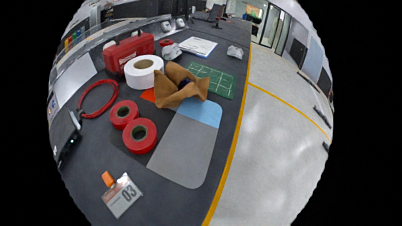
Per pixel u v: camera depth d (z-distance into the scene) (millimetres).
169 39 808
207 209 206
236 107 412
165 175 244
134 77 384
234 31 1371
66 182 138
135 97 390
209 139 317
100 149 253
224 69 585
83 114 300
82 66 396
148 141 271
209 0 5169
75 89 368
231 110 399
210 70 552
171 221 181
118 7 7422
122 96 387
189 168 261
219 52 735
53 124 199
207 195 225
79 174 187
